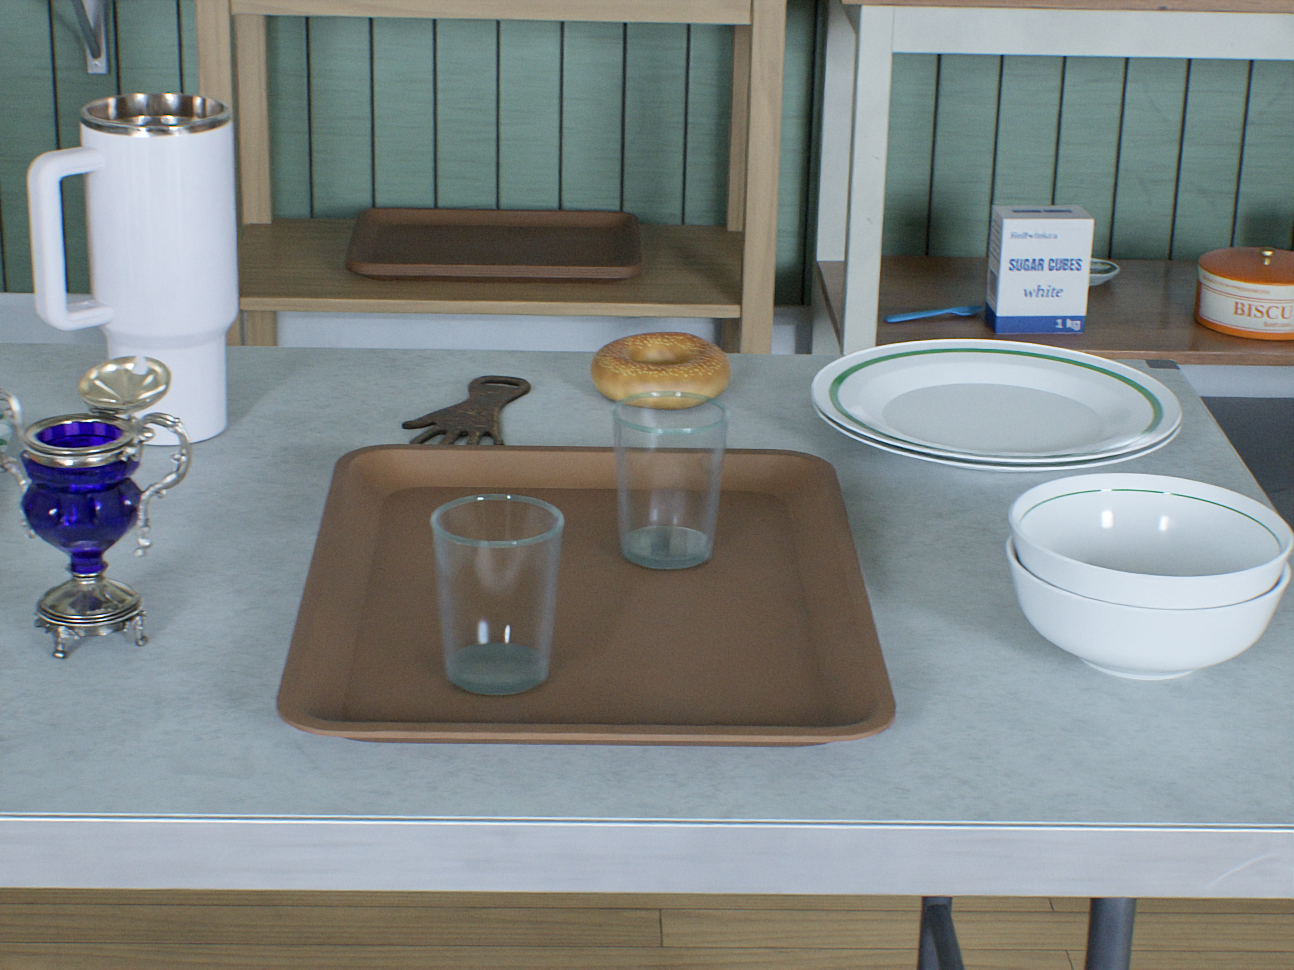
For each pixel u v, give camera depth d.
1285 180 4.127
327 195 4.096
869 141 3.534
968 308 3.823
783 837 1.307
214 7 3.514
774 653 1.485
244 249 3.900
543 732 1.345
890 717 1.371
